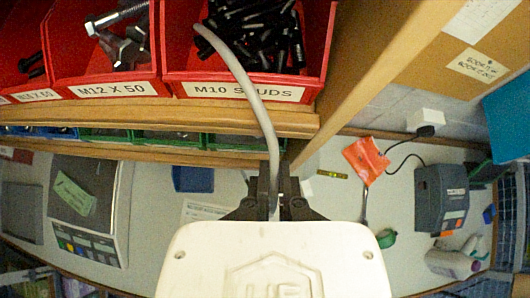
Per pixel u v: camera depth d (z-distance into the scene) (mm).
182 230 106
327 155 705
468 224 683
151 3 112
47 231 563
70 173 528
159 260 594
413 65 347
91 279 548
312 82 143
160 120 157
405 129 685
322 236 102
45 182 604
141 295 560
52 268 542
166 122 161
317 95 177
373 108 556
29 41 150
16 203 560
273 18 165
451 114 533
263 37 172
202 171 663
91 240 518
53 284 526
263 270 88
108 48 163
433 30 58
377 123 648
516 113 302
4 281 287
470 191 716
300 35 172
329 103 146
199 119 157
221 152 339
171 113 156
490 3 165
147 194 637
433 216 577
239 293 79
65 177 499
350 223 108
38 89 131
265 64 164
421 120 526
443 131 665
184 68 172
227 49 135
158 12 121
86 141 318
